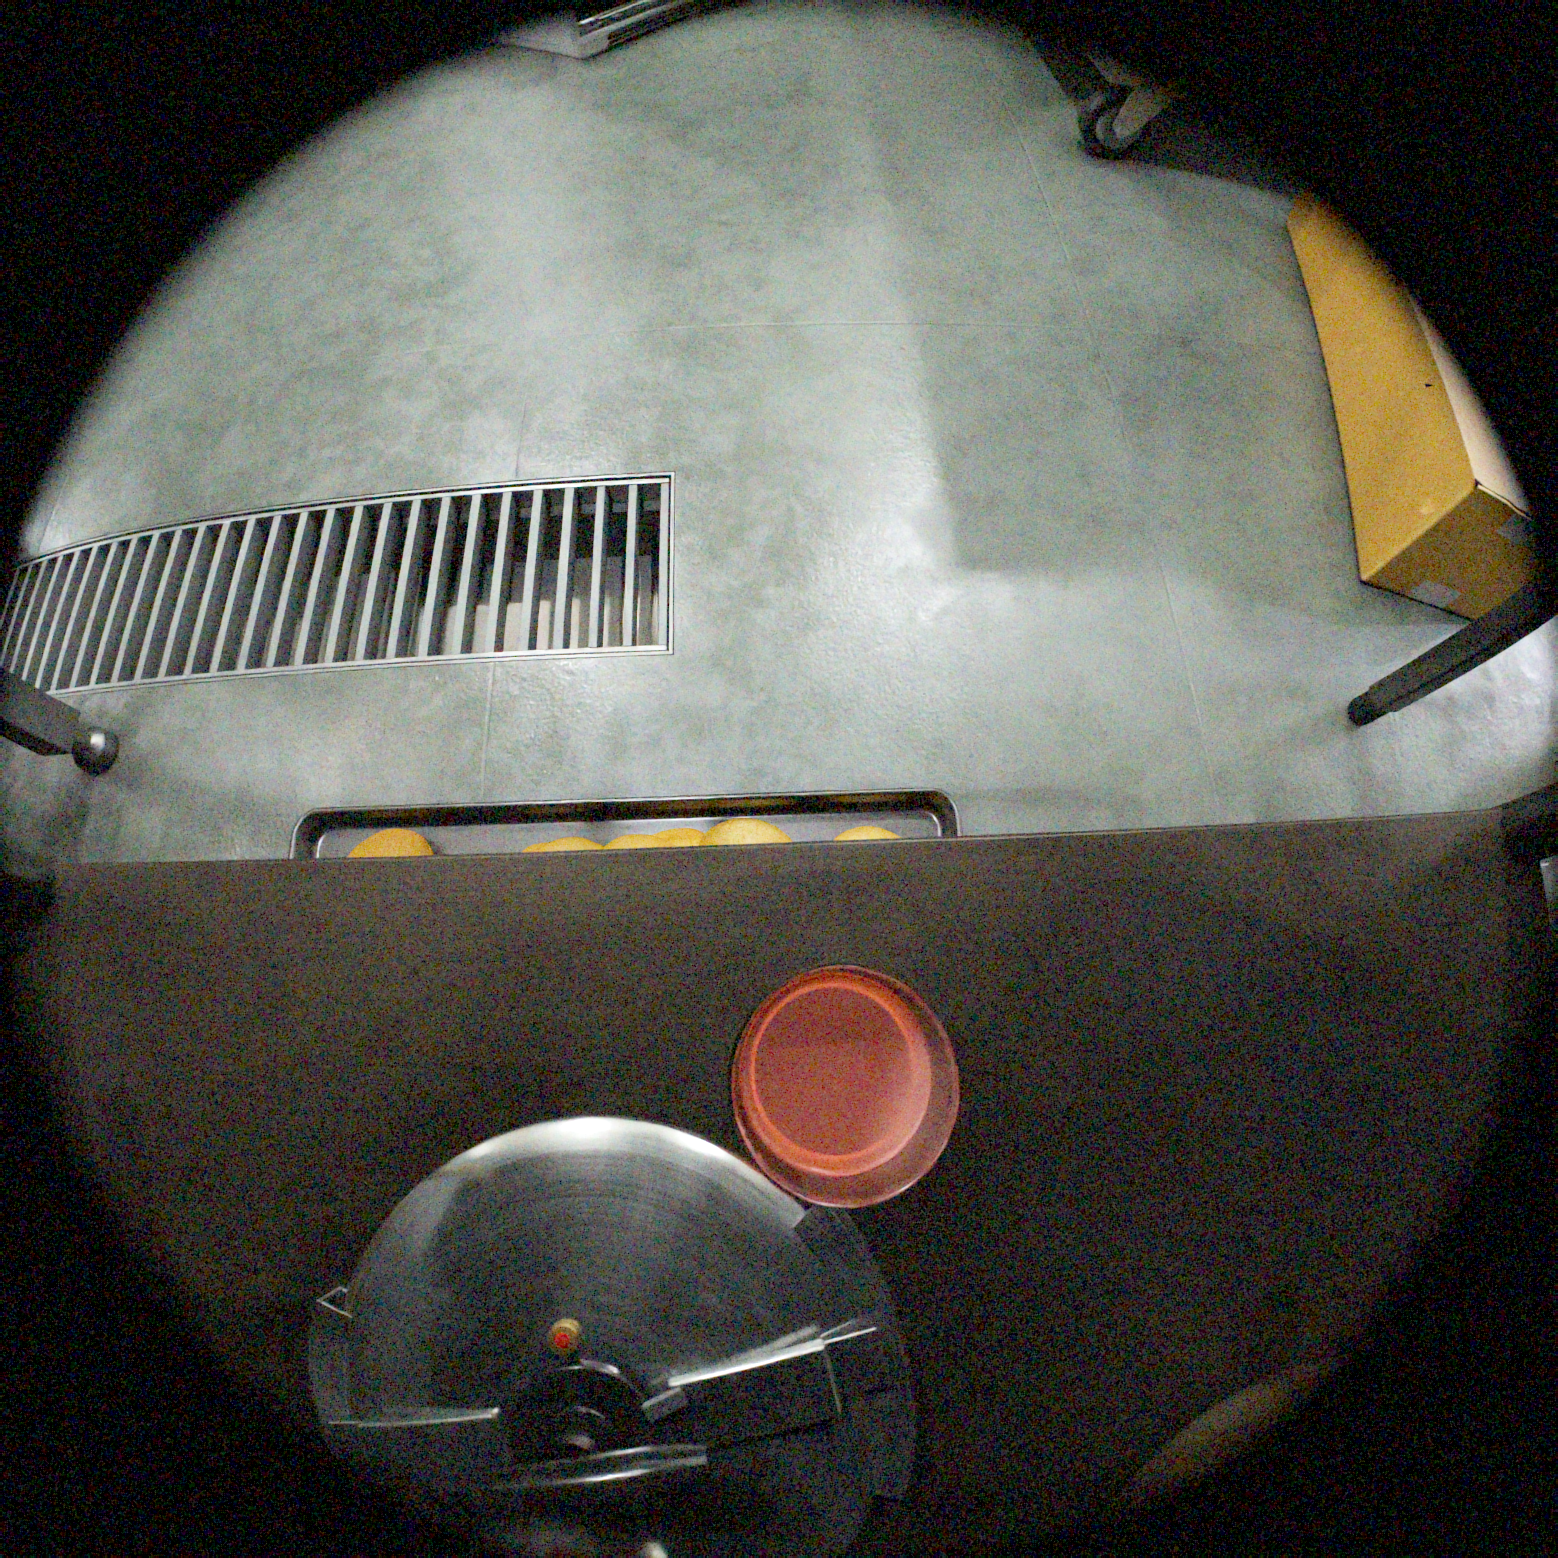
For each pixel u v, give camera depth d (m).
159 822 0.545
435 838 0.541
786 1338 0.248
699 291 0.711
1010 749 0.563
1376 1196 0.279
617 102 0.832
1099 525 0.625
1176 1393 0.258
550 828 0.544
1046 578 0.609
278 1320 0.265
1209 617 0.599
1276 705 0.576
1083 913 0.318
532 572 0.611
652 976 0.310
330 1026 0.302
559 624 0.597
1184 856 0.325
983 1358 0.265
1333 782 0.556
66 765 0.560
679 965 0.311
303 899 0.319
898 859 0.325
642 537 0.697
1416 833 0.328
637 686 0.579
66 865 0.322
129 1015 0.301
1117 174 0.791
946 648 0.589
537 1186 0.265
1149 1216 0.280
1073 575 0.610
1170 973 0.310
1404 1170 0.281
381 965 0.310
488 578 0.719
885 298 0.708
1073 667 0.584
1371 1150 0.285
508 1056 0.300
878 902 0.319
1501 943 0.311
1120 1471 0.248
